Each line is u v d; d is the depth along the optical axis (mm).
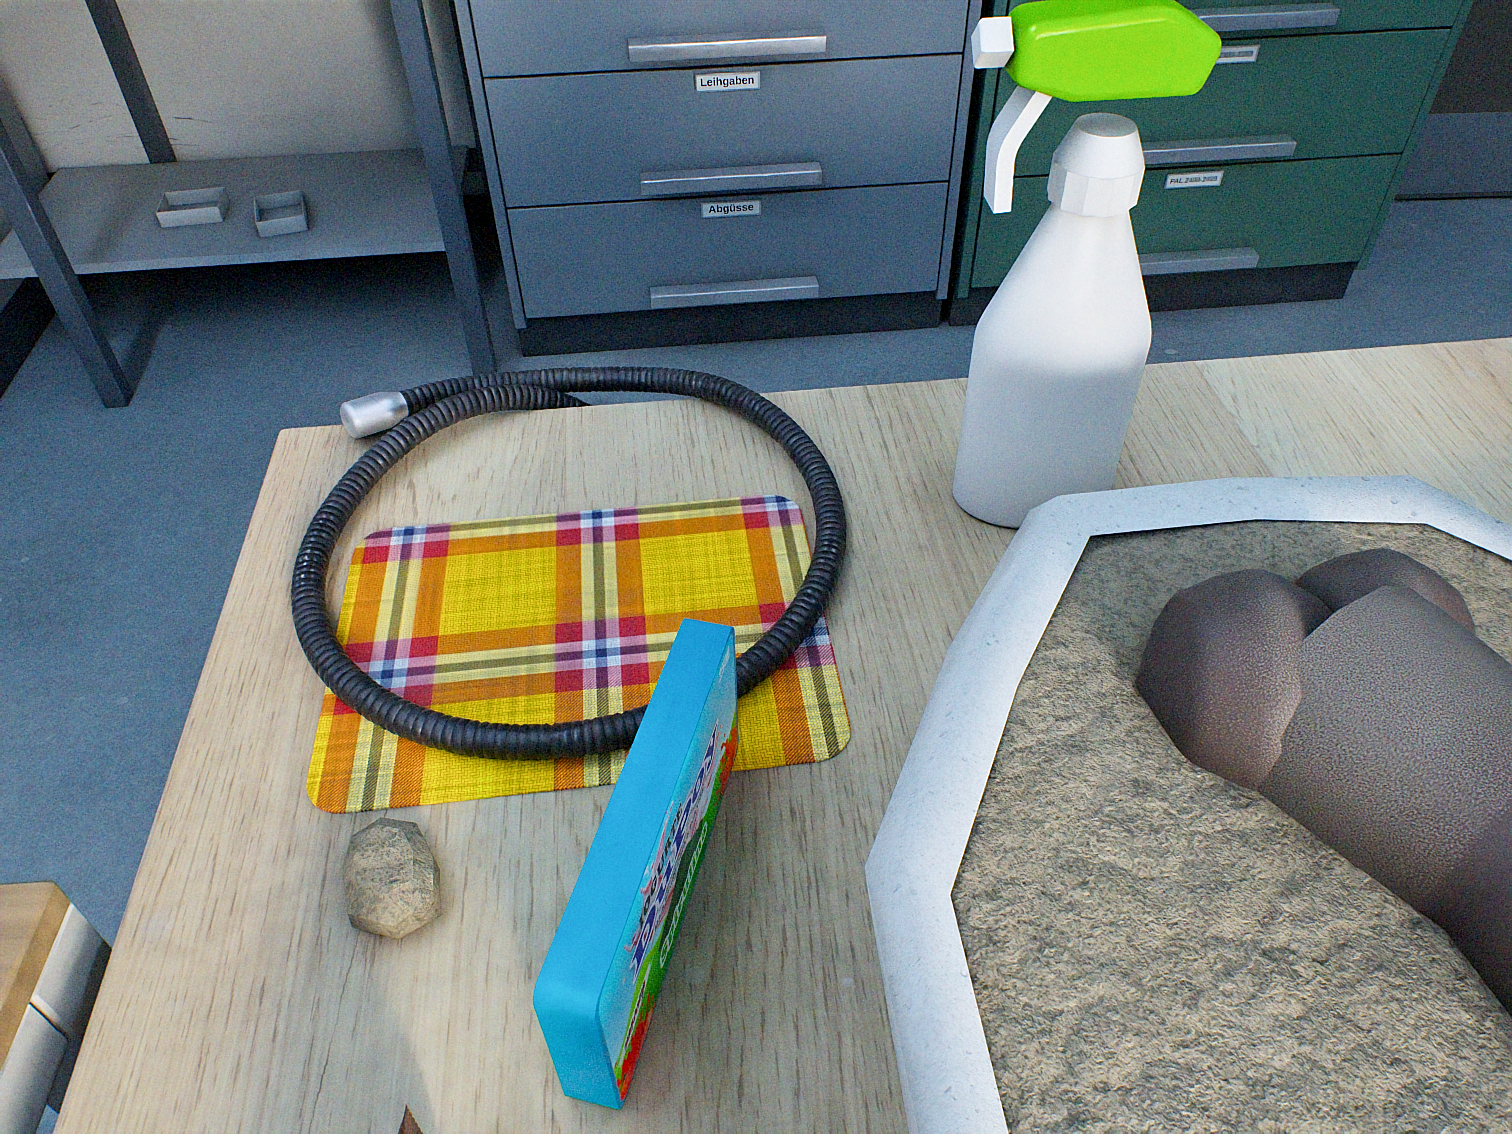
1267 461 596
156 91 2228
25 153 2184
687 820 386
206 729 474
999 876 277
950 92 1819
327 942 404
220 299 2275
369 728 472
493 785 451
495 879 421
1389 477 375
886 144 1867
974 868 279
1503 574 350
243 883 421
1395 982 257
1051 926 267
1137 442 609
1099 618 339
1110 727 309
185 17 2143
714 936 404
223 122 2284
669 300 1985
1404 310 2195
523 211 1877
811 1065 371
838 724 471
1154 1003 253
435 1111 361
